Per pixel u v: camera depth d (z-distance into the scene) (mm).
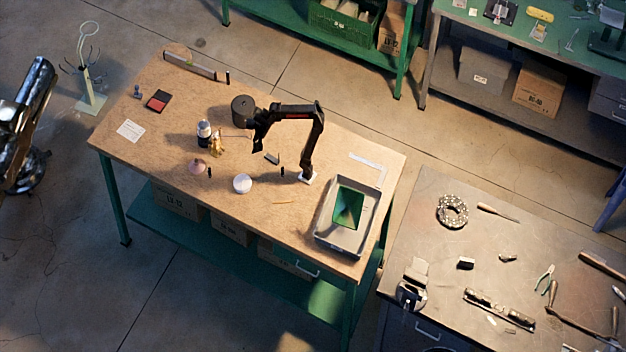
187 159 3703
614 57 4339
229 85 4055
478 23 4512
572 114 5048
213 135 3651
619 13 4307
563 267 3408
